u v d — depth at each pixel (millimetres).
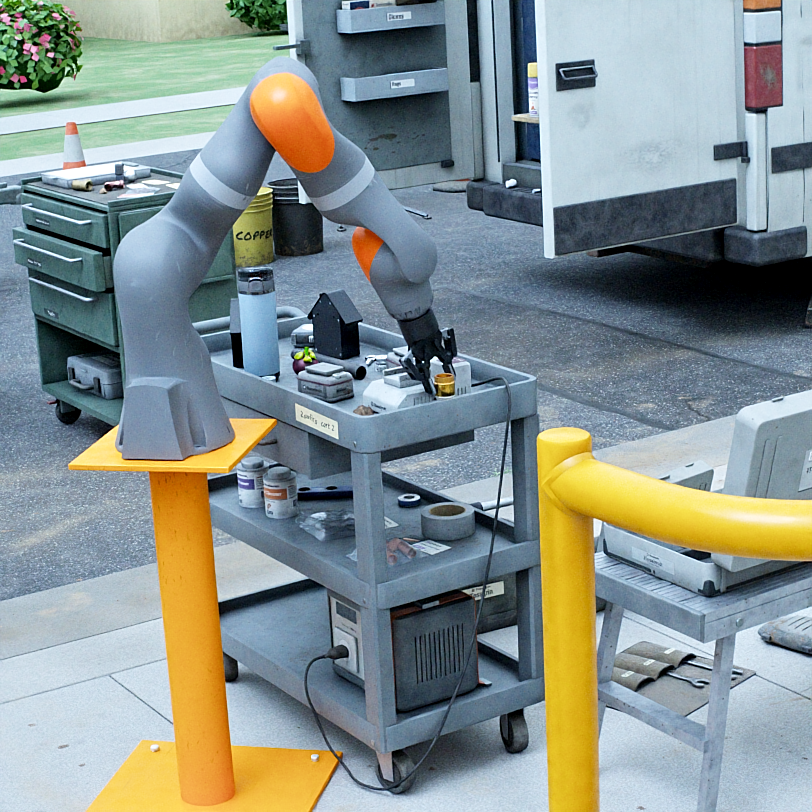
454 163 8857
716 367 7320
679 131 7192
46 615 5162
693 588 3669
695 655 4600
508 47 8800
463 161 8882
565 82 6846
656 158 7155
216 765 3951
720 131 7306
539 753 4157
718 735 3671
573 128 6913
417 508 4355
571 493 2696
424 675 4027
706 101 7238
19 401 7380
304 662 4326
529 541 4017
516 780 4037
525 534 4022
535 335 7977
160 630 4993
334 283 9222
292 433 3992
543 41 6778
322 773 4091
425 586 3881
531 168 8722
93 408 6623
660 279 8925
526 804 3928
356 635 4125
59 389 6904
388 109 8598
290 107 3465
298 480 4605
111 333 6304
